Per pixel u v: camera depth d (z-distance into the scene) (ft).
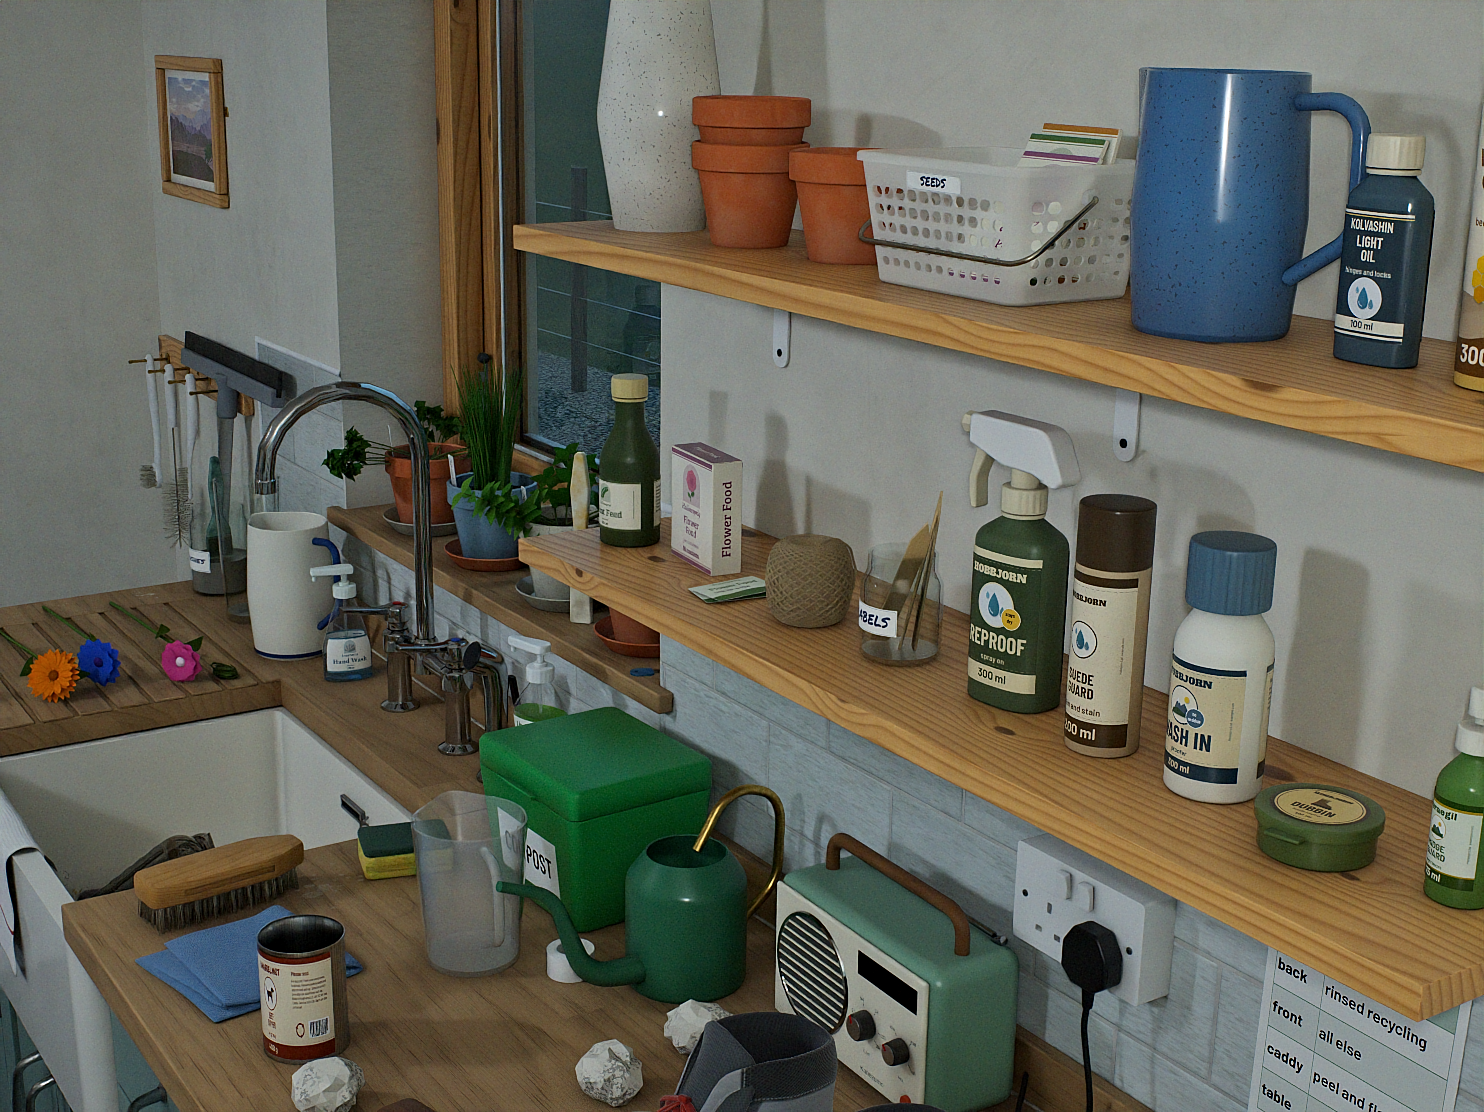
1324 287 4.176
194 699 8.480
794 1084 4.536
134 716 8.345
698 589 5.500
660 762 6.365
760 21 5.819
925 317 4.204
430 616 7.963
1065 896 4.988
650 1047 5.616
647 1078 5.451
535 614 7.694
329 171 8.871
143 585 11.749
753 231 5.264
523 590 7.866
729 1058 4.515
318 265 9.147
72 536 11.435
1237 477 4.465
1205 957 4.776
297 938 5.638
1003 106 4.961
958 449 5.310
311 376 9.430
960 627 5.247
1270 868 3.769
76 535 11.447
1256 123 3.717
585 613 7.569
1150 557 4.230
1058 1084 5.230
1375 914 3.578
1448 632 4.028
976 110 5.051
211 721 8.526
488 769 6.555
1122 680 4.272
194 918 6.334
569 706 7.548
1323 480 4.253
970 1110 5.222
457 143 8.966
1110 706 4.286
